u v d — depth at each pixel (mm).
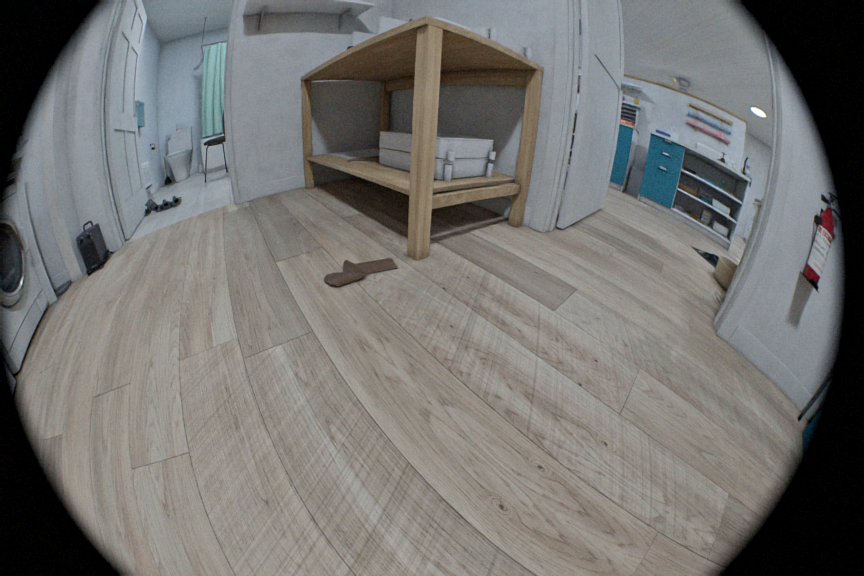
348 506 285
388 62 967
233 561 148
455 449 382
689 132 1833
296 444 362
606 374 500
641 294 780
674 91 1729
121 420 257
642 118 2333
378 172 1036
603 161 1357
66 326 355
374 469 345
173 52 1669
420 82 601
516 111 1036
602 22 713
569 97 839
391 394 473
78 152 433
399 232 1071
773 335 308
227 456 307
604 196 1644
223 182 2065
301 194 1529
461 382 503
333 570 188
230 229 1085
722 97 1528
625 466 304
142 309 561
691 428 318
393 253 924
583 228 1291
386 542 241
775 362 279
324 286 746
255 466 308
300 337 575
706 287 855
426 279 801
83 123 375
